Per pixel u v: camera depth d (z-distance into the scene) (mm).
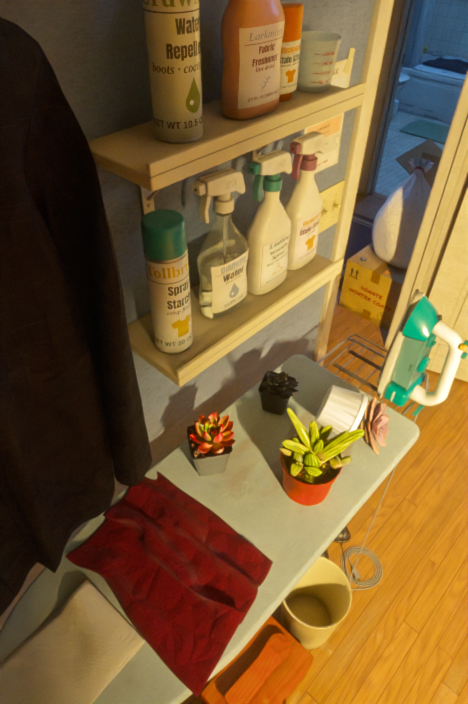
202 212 773
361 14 962
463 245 2033
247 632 826
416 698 1501
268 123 691
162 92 621
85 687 763
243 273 895
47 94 443
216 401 1292
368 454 1084
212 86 780
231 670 1420
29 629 826
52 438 673
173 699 758
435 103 5075
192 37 588
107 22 612
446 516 1933
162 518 956
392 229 2480
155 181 593
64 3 566
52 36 573
